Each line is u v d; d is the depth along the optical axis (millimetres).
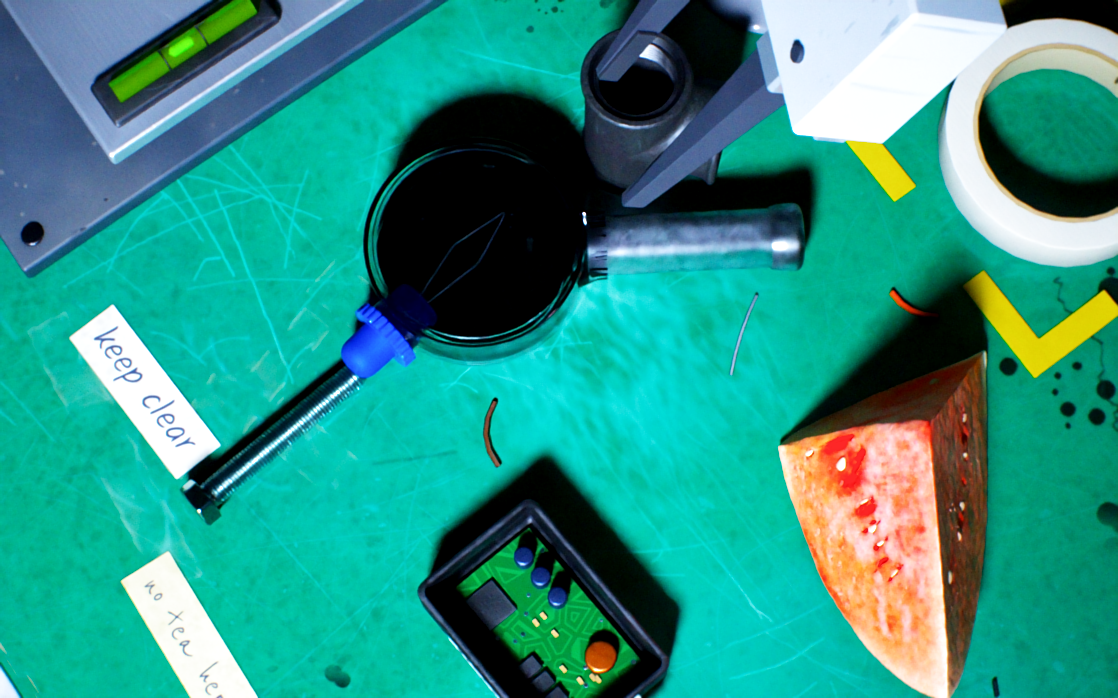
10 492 898
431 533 889
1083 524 884
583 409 902
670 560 884
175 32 880
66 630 882
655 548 886
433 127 937
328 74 938
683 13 949
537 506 865
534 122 936
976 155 903
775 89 680
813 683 869
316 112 940
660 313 912
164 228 927
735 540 886
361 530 890
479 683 873
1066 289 911
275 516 893
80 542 891
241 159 935
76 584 887
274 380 908
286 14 887
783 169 928
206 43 874
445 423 902
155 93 873
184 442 901
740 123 716
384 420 903
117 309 918
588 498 892
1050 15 945
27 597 886
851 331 908
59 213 917
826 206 923
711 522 888
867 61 621
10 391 909
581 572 873
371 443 900
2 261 925
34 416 906
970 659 870
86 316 917
